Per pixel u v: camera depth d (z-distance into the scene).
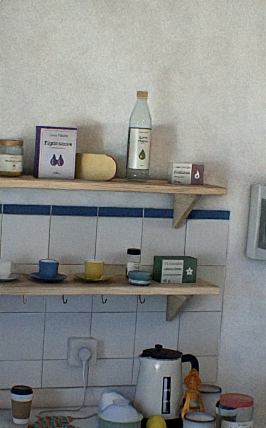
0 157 2.821
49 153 2.852
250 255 3.237
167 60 3.099
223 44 3.158
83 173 2.928
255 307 3.308
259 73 3.214
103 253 3.097
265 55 3.214
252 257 3.224
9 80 2.935
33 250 3.018
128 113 3.076
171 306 3.153
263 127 3.241
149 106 3.097
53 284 2.869
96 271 2.940
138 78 3.074
